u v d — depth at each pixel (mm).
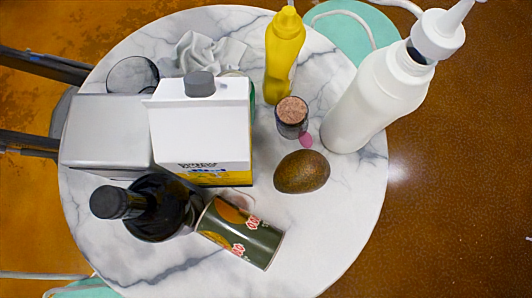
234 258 442
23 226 1114
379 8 1474
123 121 333
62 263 1089
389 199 1221
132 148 326
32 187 1157
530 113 1369
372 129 343
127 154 323
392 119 305
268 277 437
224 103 229
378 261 1154
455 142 1302
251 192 468
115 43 1348
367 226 463
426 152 1282
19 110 1241
